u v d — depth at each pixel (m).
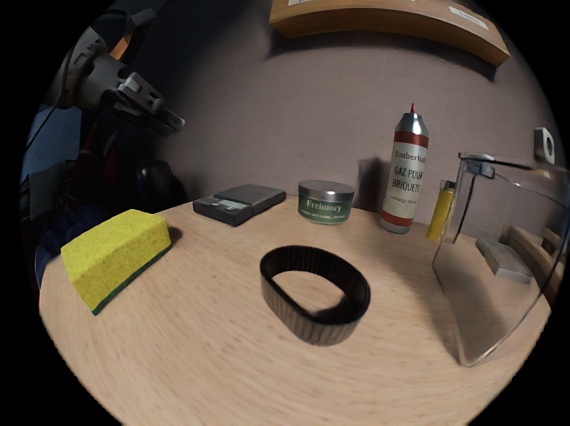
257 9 0.236
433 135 0.203
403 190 0.169
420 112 0.201
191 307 0.076
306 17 0.168
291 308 0.066
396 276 0.114
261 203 0.219
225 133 0.405
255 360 0.055
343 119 0.270
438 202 0.158
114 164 0.413
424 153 0.149
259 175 0.390
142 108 0.106
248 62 0.311
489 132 0.135
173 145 0.561
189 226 0.169
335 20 0.167
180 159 0.552
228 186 0.452
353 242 0.165
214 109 0.402
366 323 0.076
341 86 0.250
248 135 0.373
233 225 0.176
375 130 0.250
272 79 0.302
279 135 0.337
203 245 0.139
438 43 0.120
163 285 0.085
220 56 0.340
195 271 0.106
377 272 0.120
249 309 0.084
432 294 0.089
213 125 0.419
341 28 0.189
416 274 0.114
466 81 0.126
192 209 0.216
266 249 0.145
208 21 0.310
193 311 0.074
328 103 0.272
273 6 0.166
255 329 0.072
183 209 0.213
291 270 0.120
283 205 0.258
